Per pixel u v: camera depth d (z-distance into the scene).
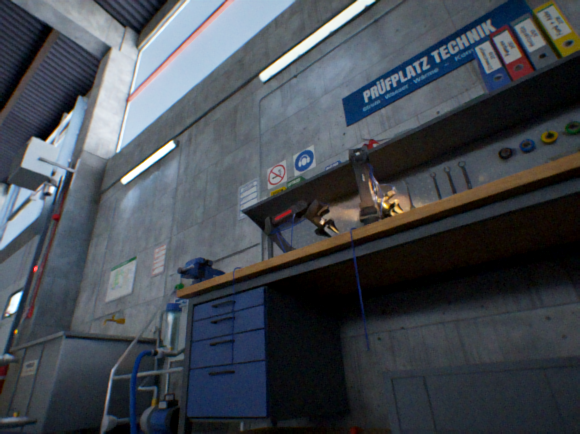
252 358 1.406
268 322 1.448
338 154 2.433
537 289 1.442
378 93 2.368
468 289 1.611
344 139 2.445
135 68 6.871
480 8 2.085
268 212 2.354
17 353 2.908
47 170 4.830
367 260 1.429
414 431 1.051
